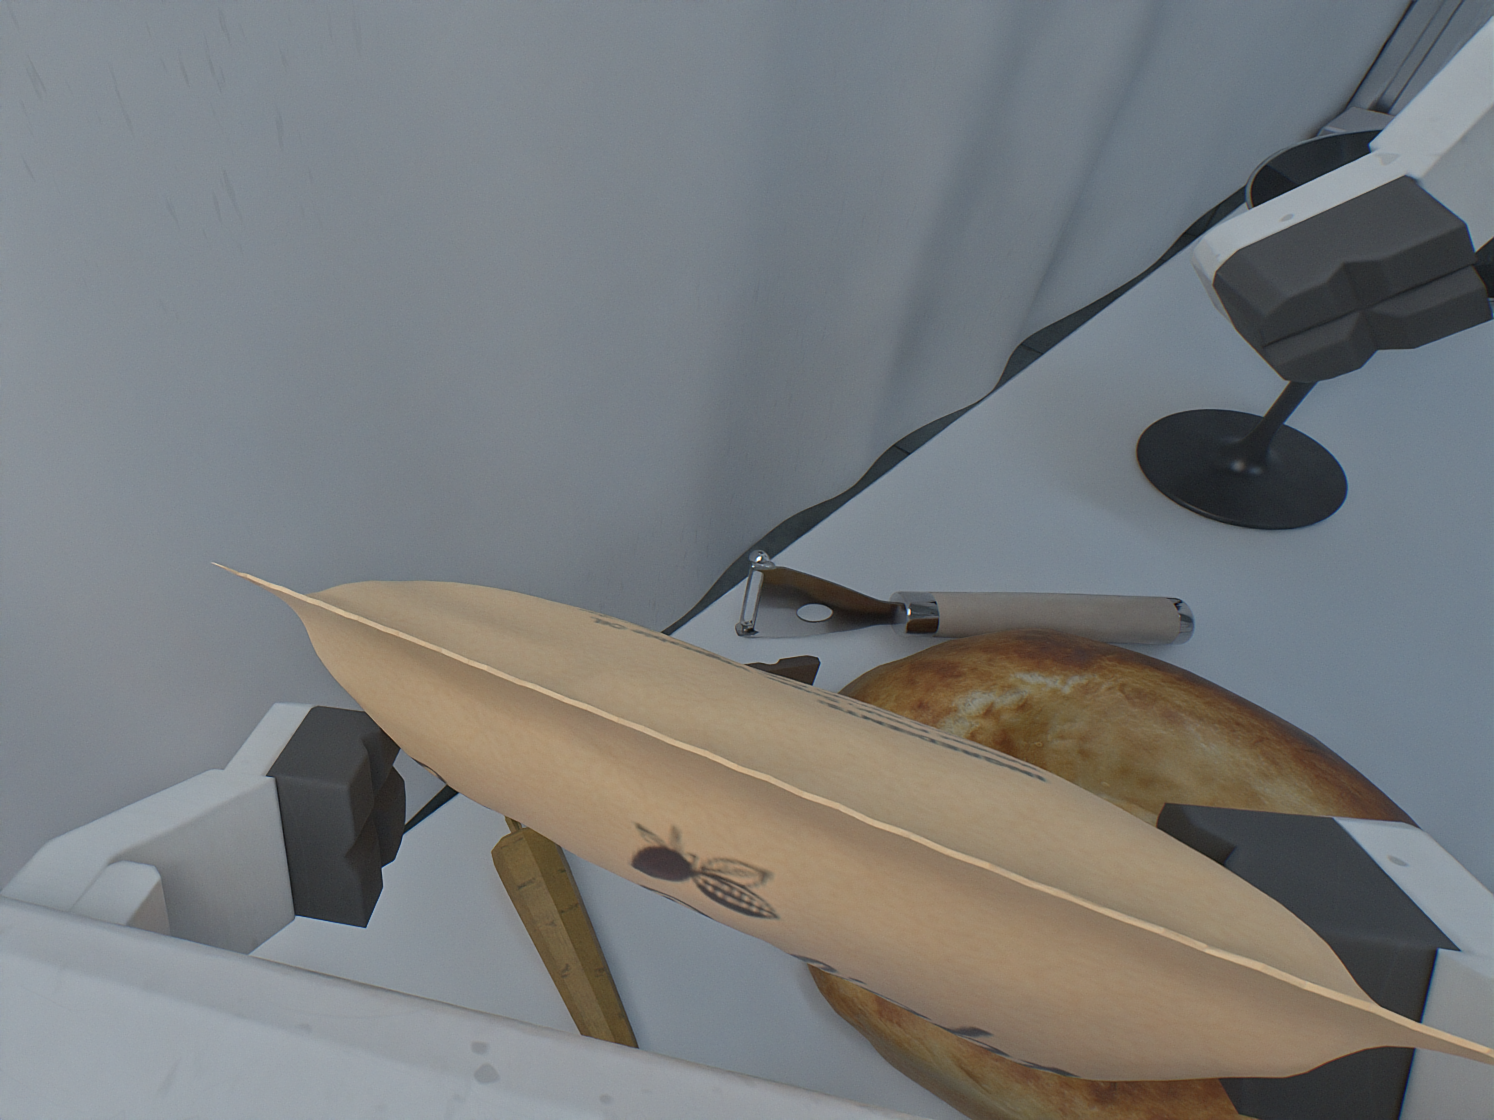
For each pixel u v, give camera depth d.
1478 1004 0.061
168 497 0.261
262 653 0.327
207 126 0.208
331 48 0.218
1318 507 0.468
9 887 0.086
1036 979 0.063
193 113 0.205
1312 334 0.110
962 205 0.423
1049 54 0.389
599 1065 0.054
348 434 0.294
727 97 0.291
